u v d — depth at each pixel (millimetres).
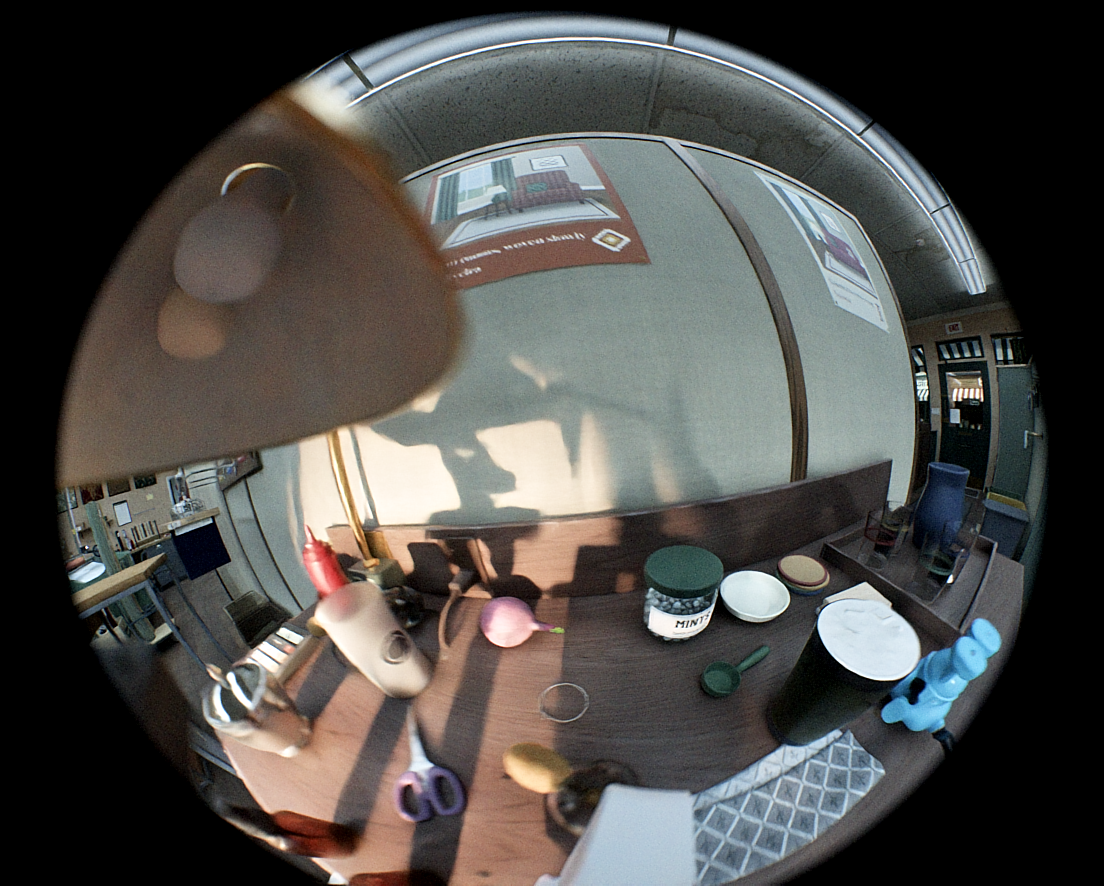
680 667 165
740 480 296
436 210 219
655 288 245
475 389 306
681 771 54
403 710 125
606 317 266
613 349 277
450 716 130
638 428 298
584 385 292
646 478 311
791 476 281
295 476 391
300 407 79
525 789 58
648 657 191
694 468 301
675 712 114
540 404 303
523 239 239
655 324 261
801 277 179
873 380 191
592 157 154
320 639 195
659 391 283
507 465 326
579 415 302
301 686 100
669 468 305
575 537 304
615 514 297
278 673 91
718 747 63
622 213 207
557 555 313
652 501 318
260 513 476
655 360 274
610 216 211
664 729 100
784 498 260
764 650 132
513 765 58
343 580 239
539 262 250
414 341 68
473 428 319
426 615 299
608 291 255
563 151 150
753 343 244
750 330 239
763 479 291
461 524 356
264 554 554
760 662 128
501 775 71
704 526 284
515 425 313
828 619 65
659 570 218
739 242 188
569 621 277
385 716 111
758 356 248
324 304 53
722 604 235
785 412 261
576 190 196
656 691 144
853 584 137
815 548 251
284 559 506
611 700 146
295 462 381
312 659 151
